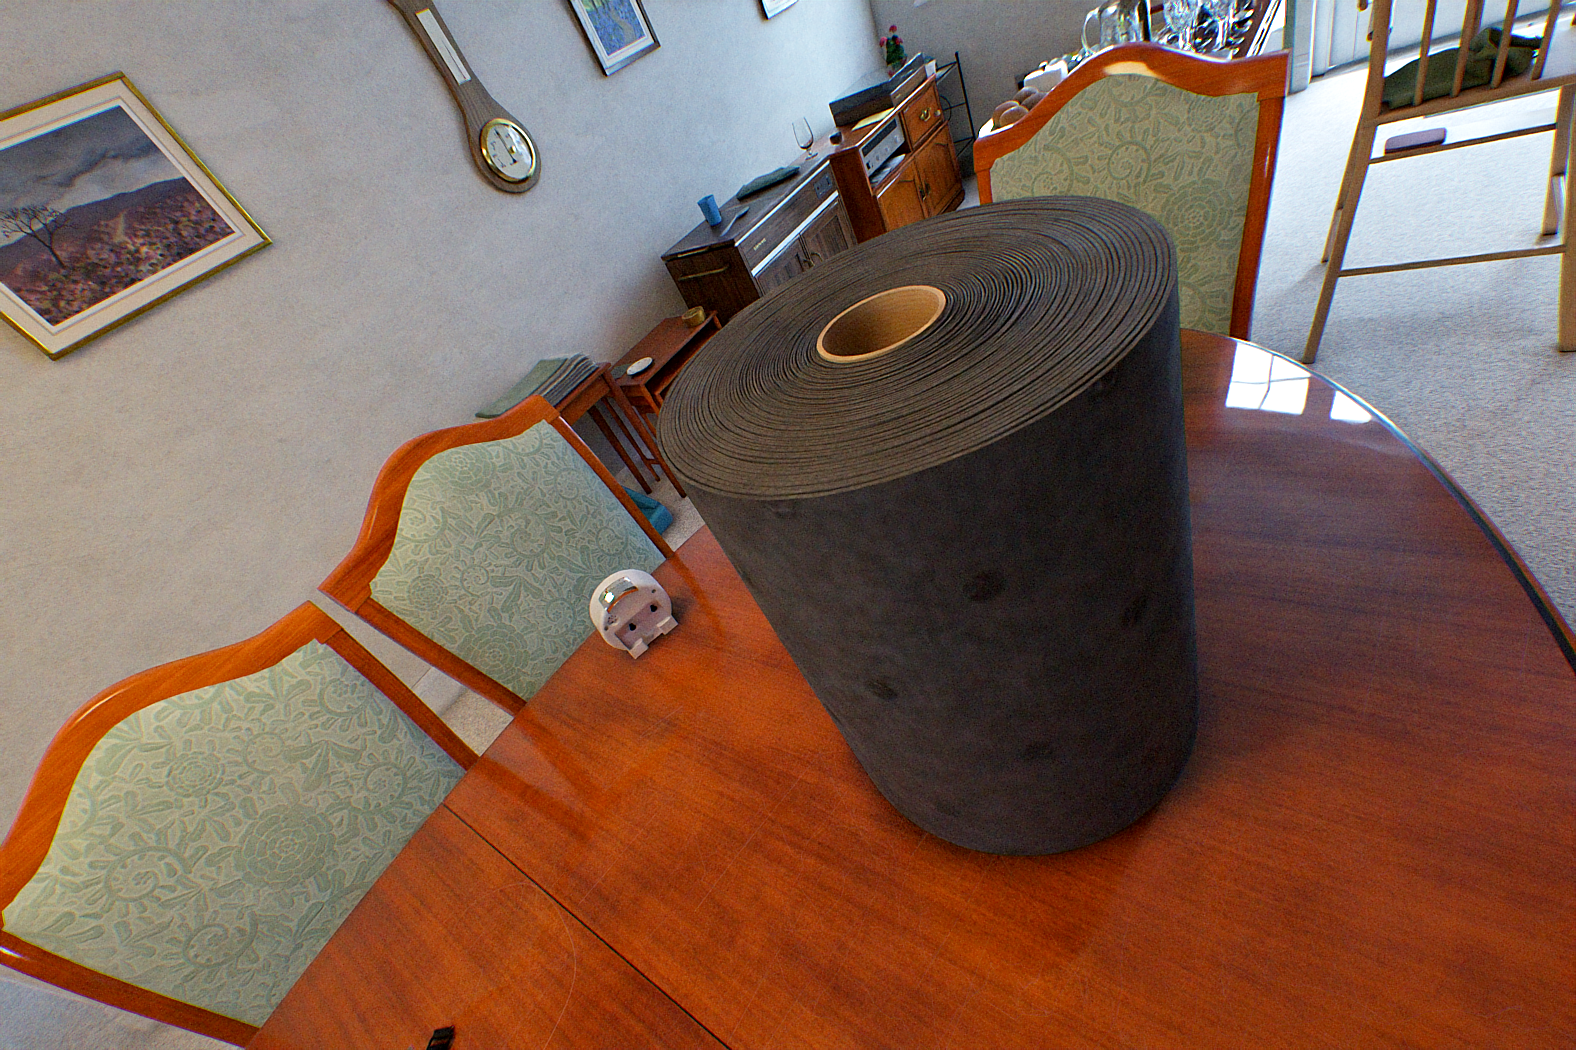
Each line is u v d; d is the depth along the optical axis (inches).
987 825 19.68
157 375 65.16
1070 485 12.02
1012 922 19.49
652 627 35.27
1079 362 11.60
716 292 105.77
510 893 27.49
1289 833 18.34
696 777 27.91
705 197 106.07
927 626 13.87
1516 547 49.38
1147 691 16.77
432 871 30.11
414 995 25.86
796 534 12.95
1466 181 82.62
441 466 38.70
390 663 84.25
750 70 121.57
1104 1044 16.77
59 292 59.22
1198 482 28.37
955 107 152.98
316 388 75.30
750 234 98.67
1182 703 18.78
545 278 95.09
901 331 17.59
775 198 103.05
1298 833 18.26
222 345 68.68
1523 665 18.95
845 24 141.23
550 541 41.75
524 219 91.87
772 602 16.09
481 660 38.41
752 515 13.19
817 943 21.25
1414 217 81.69
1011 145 43.42
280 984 31.42
